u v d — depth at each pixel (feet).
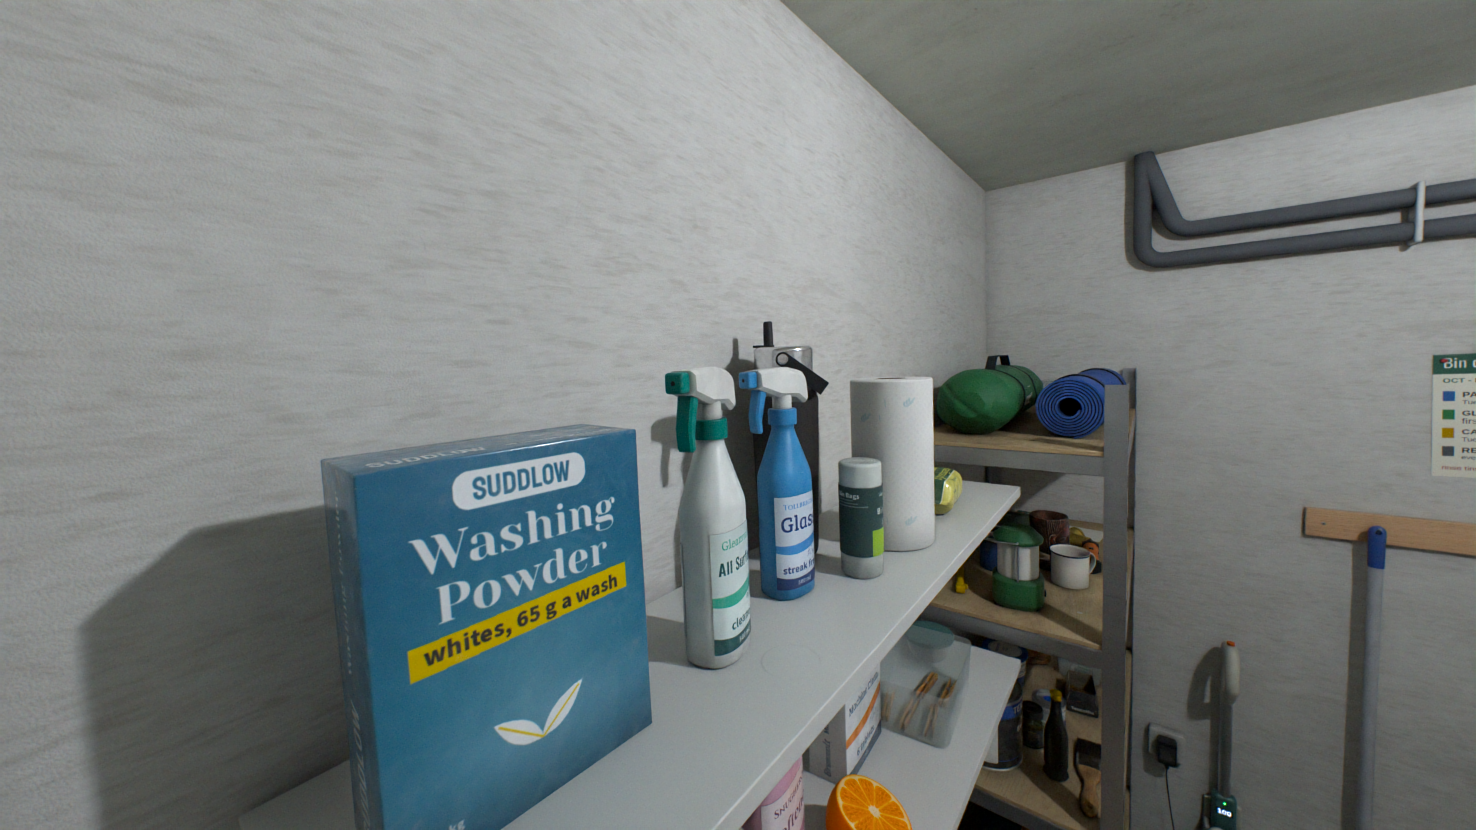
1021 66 3.186
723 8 2.184
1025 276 5.508
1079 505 5.368
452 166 1.345
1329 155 4.115
